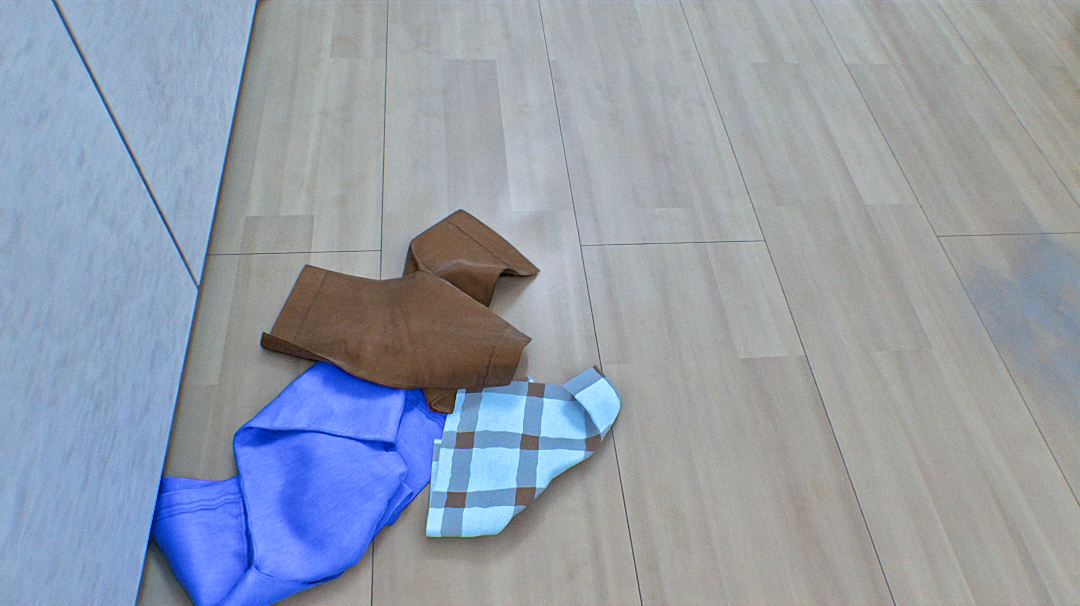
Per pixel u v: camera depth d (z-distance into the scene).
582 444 0.594
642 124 0.843
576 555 0.553
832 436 0.633
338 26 0.893
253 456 0.564
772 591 0.552
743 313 0.701
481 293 0.668
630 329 0.677
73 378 0.384
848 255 0.757
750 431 0.628
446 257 0.701
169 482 0.541
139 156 0.478
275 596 0.500
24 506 0.336
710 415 0.633
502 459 0.577
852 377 0.670
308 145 0.773
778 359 0.674
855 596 0.556
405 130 0.800
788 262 0.743
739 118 0.866
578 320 0.677
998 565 0.581
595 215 0.755
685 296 0.706
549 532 0.561
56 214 0.373
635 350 0.664
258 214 0.713
